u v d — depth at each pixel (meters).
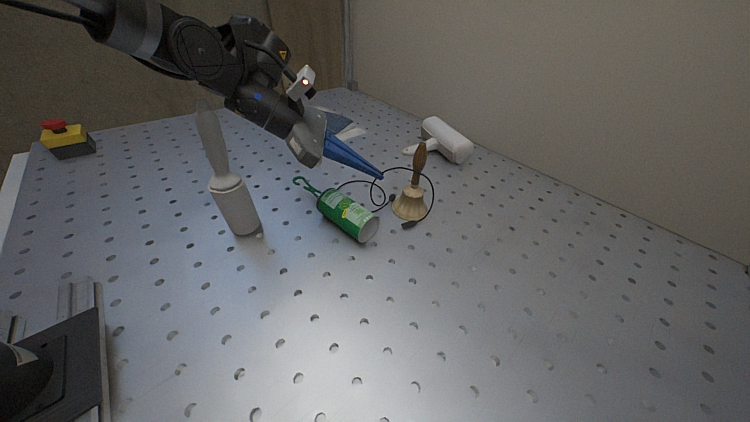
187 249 0.415
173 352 0.301
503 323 0.353
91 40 1.266
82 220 0.447
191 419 0.257
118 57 1.357
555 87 0.571
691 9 0.396
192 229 0.448
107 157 0.601
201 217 0.471
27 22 1.120
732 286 0.428
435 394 0.286
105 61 1.335
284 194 0.538
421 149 0.420
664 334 0.356
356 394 0.281
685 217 0.500
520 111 0.649
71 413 0.228
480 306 0.379
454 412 0.274
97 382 0.246
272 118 0.319
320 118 0.385
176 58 0.224
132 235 0.429
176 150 0.644
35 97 1.248
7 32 1.102
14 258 0.382
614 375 0.312
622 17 0.453
